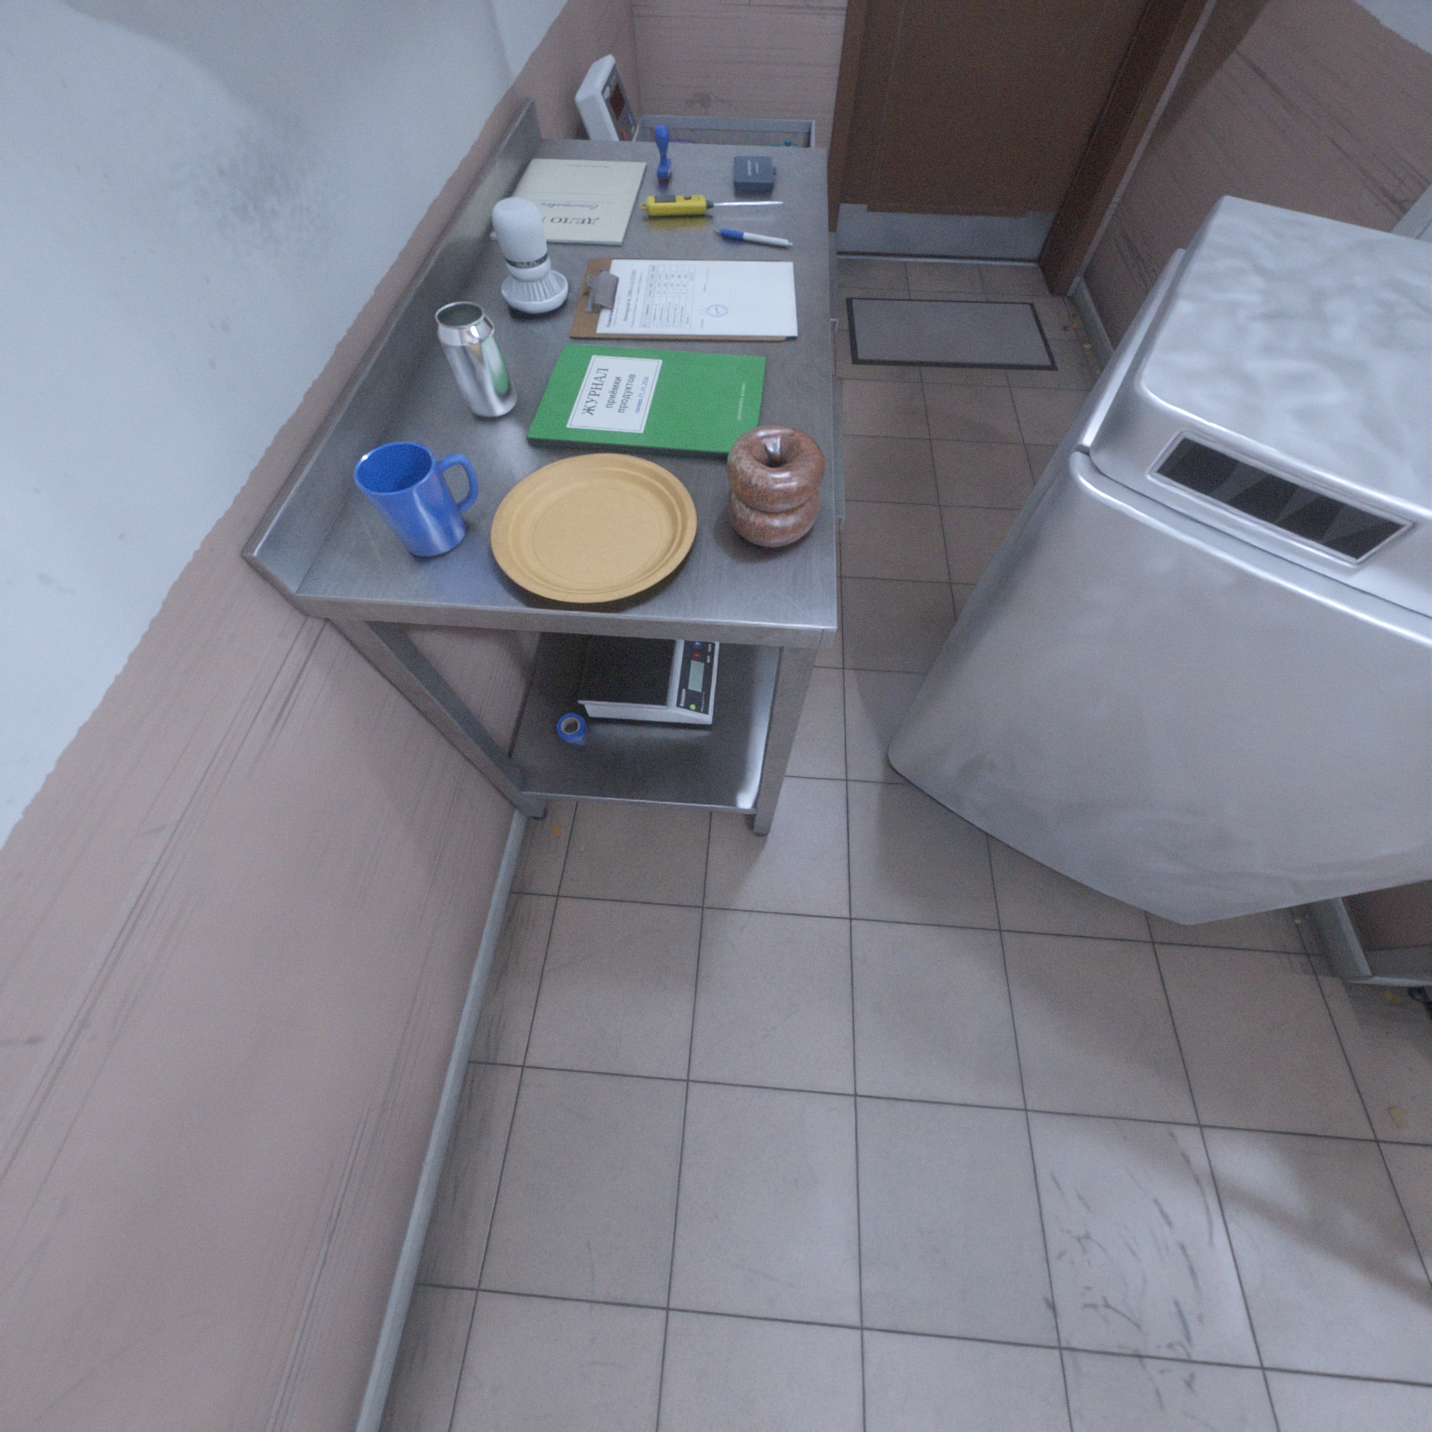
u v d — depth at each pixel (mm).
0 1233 413
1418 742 636
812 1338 957
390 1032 882
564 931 1256
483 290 902
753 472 584
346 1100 788
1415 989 1195
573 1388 929
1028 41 2020
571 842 1348
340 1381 816
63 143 407
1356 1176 1060
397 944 885
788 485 583
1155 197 1979
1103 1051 1153
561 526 662
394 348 753
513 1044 1155
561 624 627
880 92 2157
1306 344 628
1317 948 1244
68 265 415
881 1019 1178
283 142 587
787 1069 1137
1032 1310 974
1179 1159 1071
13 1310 424
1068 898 1292
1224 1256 1007
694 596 616
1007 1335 960
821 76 1957
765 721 1276
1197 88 1812
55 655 423
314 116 624
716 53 1928
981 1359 946
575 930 1257
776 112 2042
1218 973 1221
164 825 512
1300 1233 1022
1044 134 2224
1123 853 1094
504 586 622
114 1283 495
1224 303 666
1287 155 1474
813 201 1047
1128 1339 958
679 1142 1081
